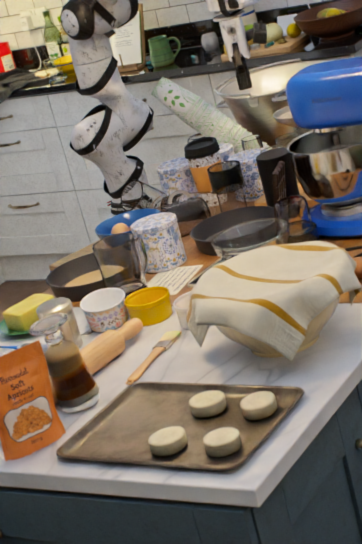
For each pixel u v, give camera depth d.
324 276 2.115
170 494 1.886
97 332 2.517
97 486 1.956
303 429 1.931
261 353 2.207
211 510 1.858
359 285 2.160
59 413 2.204
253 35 2.901
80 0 3.175
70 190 5.504
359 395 2.159
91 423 2.108
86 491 1.973
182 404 2.113
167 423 2.061
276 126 3.301
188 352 2.312
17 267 5.923
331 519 2.074
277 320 2.077
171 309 2.503
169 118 5.094
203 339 2.225
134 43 5.185
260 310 2.077
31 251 5.766
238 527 1.845
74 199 5.514
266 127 3.311
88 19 3.177
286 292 2.085
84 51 3.305
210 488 1.840
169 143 5.154
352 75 2.555
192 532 1.896
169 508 1.899
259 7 5.093
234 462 1.885
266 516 1.879
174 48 5.356
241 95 3.267
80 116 5.310
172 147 5.155
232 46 2.997
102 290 2.557
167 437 1.963
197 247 2.851
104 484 1.947
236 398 2.084
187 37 5.303
